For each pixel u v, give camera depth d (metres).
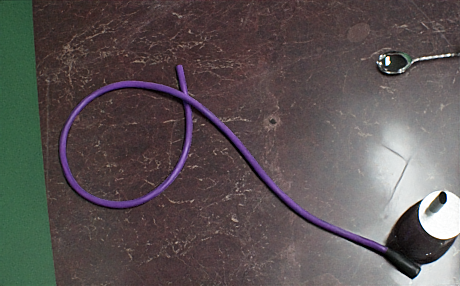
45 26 0.932
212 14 0.937
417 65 0.911
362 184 0.854
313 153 0.868
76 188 0.844
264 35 0.926
